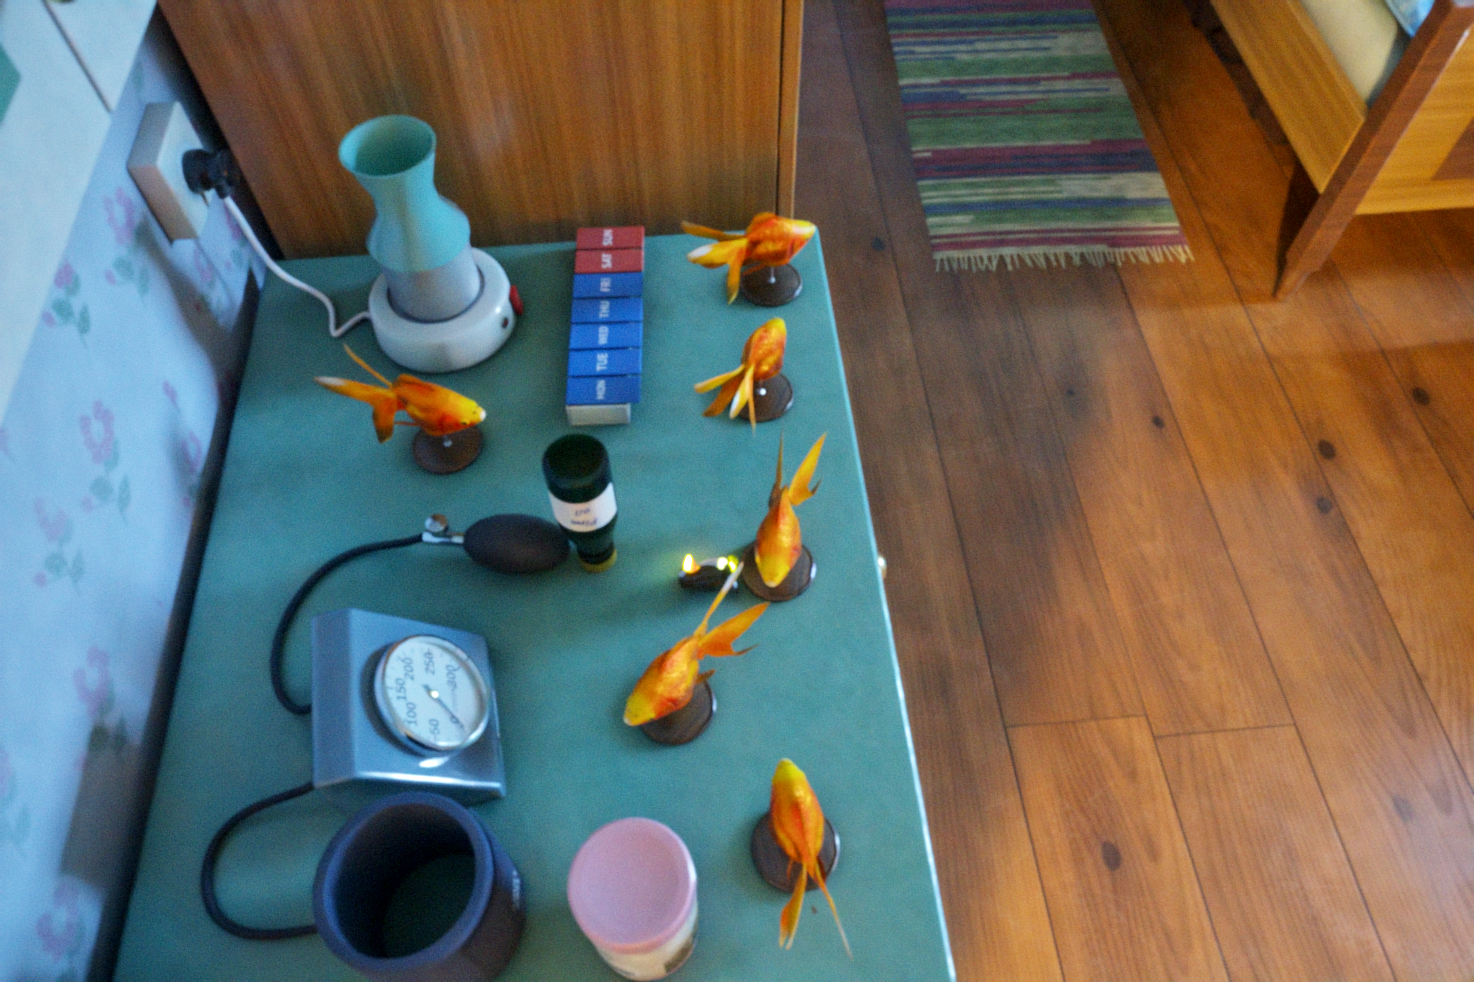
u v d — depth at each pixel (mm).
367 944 698
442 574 902
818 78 2472
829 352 1036
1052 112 2396
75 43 501
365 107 1012
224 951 739
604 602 887
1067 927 1451
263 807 778
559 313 1065
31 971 677
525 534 866
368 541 920
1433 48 1603
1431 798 1546
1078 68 2484
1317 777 1564
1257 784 1558
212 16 924
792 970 731
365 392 914
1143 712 1620
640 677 850
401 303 989
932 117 2387
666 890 637
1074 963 1426
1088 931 1448
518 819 788
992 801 1546
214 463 993
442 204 940
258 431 985
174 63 974
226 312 1045
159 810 793
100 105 518
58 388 754
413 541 893
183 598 913
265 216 1110
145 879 766
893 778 805
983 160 2307
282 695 828
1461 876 1486
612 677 850
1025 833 1520
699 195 1139
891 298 2090
